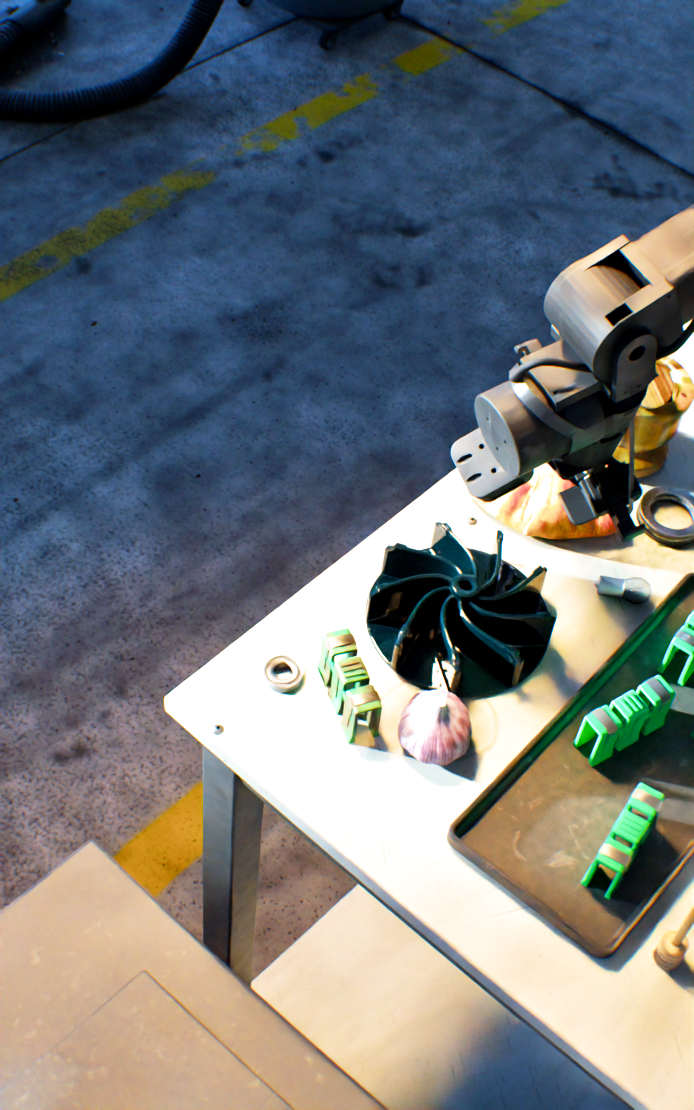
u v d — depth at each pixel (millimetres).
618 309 916
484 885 1035
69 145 3024
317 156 3064
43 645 2216
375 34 3413
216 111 3144
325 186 2998
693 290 926
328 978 1674
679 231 932
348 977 1677
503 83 3322
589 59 3435
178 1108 1120
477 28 3477
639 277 931
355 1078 1598
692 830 1072
